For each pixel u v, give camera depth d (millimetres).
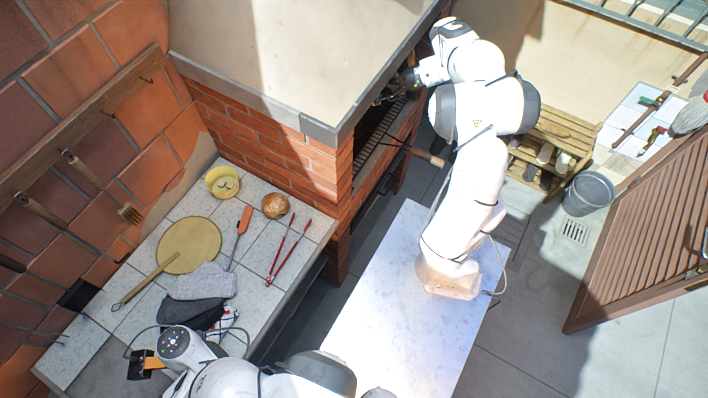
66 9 807
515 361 2038
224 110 1204
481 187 791
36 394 1256
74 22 834
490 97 741
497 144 758
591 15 1732
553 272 2266
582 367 2024
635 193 2213
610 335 2100
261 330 1231
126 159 1145
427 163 2612
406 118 1670
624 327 2120
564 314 2152
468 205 847
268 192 1463
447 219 916
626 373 2009
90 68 914
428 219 1014
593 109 2085
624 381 1991
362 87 1007
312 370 509
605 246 2193
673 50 1663
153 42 1037
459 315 1230
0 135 807
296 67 926
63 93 885
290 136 1118
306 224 1371
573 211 2380
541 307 2170
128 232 1299
